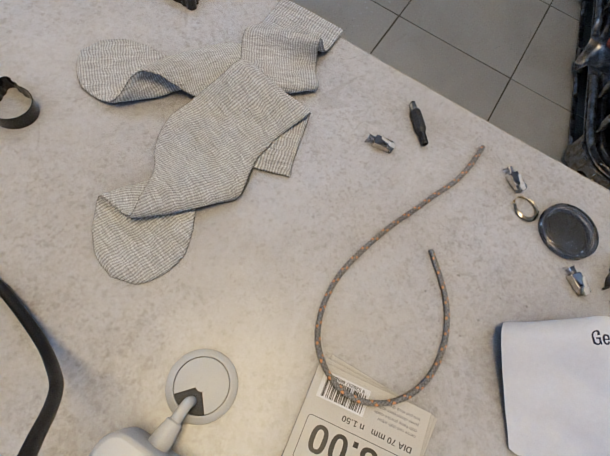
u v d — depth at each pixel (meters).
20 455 0.171
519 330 0.308
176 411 0.259
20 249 0.302
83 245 0.309
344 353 0.307
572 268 0.352
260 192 0.346
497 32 1.580
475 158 0.385
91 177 0.330
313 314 0.314
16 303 0.280
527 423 0.298
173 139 0.348
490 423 0.303
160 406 0.277
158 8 0.404
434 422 0.297
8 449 0.257
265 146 0.355
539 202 0.382
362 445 0.281
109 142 0.343
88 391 0.274
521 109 1.452
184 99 0.369
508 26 1.601
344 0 1.529
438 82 1.445
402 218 0.351
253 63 0.383
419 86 0.414
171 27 0.397
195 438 0.273
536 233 0.369
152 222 0.319
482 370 0.317
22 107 0.344
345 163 0.369
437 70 1.465
